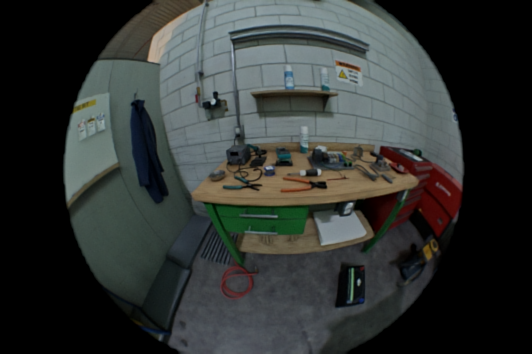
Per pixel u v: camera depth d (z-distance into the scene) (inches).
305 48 22.32
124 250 12.73
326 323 9.41
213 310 16.20
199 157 42.36
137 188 25.58
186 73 28.05
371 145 31.88
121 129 17.39
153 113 30.75
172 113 35.16
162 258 28.53
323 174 21.16
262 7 13.79
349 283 16.87
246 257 37.32
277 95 29.54
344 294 14.79
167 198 40.67
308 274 28.26
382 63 16.25
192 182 48.27
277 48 23.56
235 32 18.56
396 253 18.88
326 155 24.32
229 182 21.33
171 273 23.50
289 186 18.67
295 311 16.54
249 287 25.17
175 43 20.27
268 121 34.55
